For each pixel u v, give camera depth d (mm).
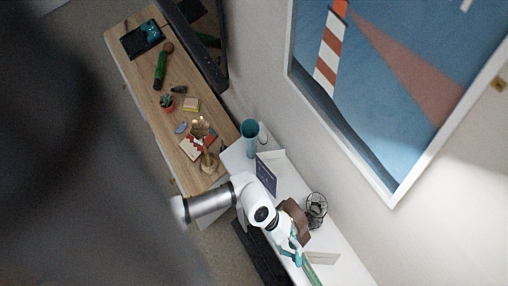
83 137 75
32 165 64
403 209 847
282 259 1230
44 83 62
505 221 583
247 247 1969
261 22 1086
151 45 2080
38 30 61
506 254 615
